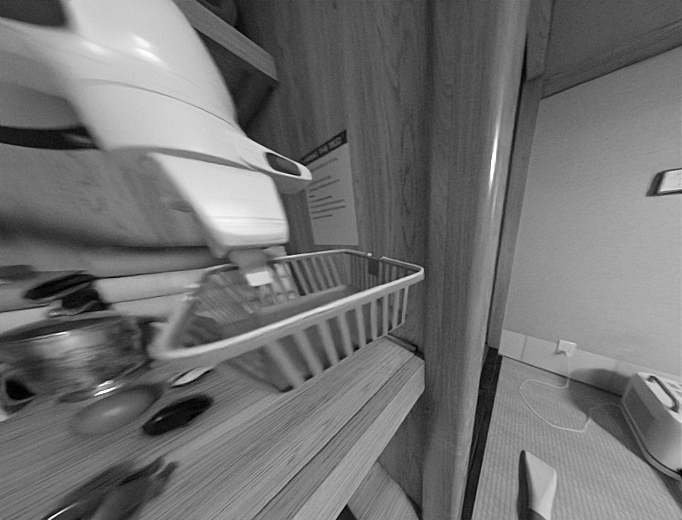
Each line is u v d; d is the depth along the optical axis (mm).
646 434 607
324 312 81
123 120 106
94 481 155
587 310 847
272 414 215
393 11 216
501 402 821
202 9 300
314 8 288
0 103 109
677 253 654
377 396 238
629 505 501
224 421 207
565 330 919
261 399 235
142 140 110
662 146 618
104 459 171
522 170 834
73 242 412
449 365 271
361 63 261
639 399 668
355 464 186
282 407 224
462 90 174
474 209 194
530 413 768
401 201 278
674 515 483
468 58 165
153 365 300
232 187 101
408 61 220
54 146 144
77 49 95
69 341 207
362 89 271
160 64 113
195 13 295
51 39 90
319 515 154
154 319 346
